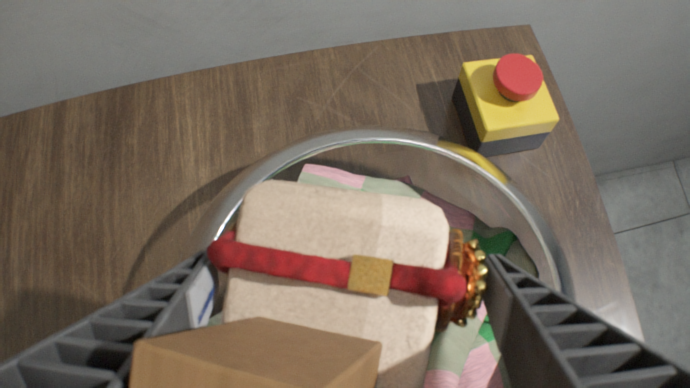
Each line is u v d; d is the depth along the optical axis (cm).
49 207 43.0
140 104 47.0
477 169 31.8
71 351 9.3
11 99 55.0
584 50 68.0
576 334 9.9
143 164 44.5
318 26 55.7
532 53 48.8
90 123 46.4
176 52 55.0
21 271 40.6
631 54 70.4
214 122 46.0
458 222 36.7
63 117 46.7
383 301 12.5
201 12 50.0
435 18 57.5
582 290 39.5
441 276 11.5
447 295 11.4
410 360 12.1
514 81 38.1
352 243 12.9
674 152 118.5
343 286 12.5
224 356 8.2
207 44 54.9
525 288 12.0
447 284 11.4
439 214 12.6
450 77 47.6
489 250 35.1
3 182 44.1
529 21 60.2
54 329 38.7
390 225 12.7
